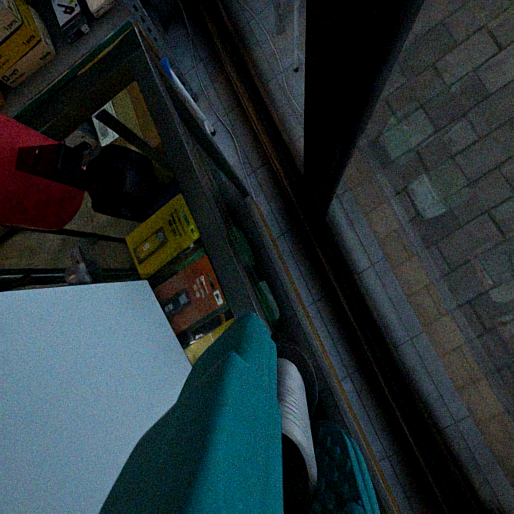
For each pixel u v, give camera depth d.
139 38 0.279
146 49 0.284
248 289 0.241
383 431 1.051
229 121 1.268
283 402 0.064
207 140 0.477
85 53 0.876
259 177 1.220
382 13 0.172
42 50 0.866
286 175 1.075
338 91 0.265
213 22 1.176
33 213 0.231
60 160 0.158
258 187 1.218
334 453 0.069
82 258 0.244
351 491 0.060
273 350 0.065
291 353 0.099
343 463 0.065
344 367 1.094
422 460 0.917
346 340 1.100
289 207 1.184
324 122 0.349
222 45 1.171
